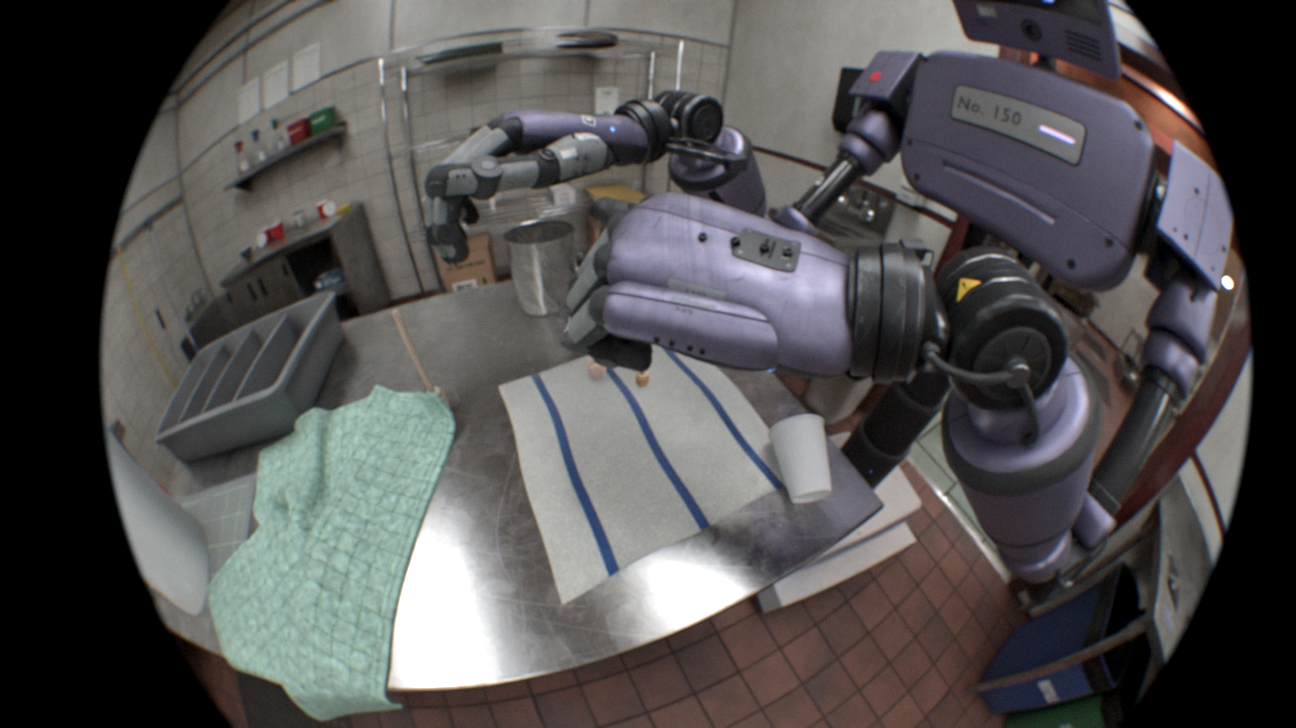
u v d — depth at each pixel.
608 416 0.418
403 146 1.386
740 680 0.753
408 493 0.292
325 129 0.920
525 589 0.249
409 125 1.324
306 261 1.213
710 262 0.192
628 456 0.376
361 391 0.391
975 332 0.132
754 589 0.271
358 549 0.214
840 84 1.119
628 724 0.623
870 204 1.342
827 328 0.174
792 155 1.705
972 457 0.175
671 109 0.373
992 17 0.187
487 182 0.231
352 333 0.492
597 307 0.196
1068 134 0.179
